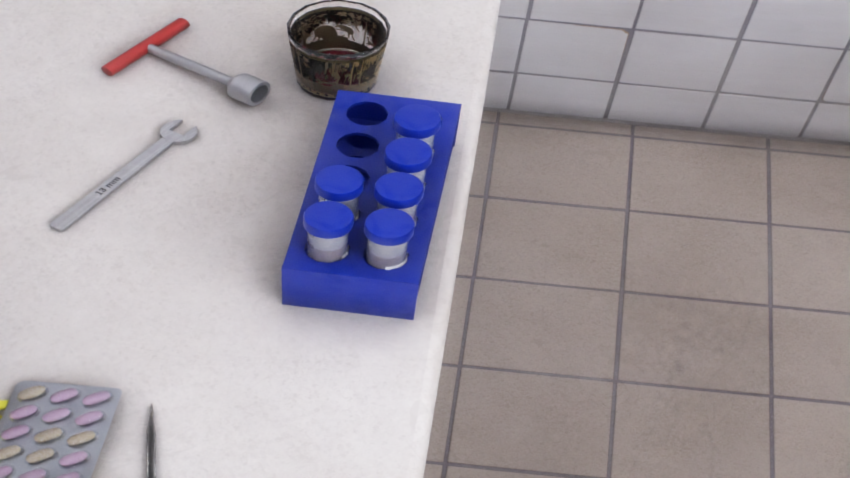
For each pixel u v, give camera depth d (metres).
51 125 1.313
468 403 2.150
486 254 2.331
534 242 2.352
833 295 2.316
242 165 1.295
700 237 2.378
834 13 2.243
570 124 2.524
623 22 2.305
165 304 1.194
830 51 2.322
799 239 2.387
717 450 2.122
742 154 2.501
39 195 1.260
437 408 2.142
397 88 1.366
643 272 2.325
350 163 1.221
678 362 2.218
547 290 2.292
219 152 1.303
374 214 1.122
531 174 2.446
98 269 1.213
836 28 2.273
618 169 2.464
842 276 2.342
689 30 2.308
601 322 2.258
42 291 1.195
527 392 2.168
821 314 2.291
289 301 1.194
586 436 2.125
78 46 1.379
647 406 2.164
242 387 1.147
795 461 2.118
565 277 2.310
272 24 1.412
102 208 1.255
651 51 2.362
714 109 2.480
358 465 1.108
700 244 2.368
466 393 2.161
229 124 1.325
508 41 2.372
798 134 2.520
